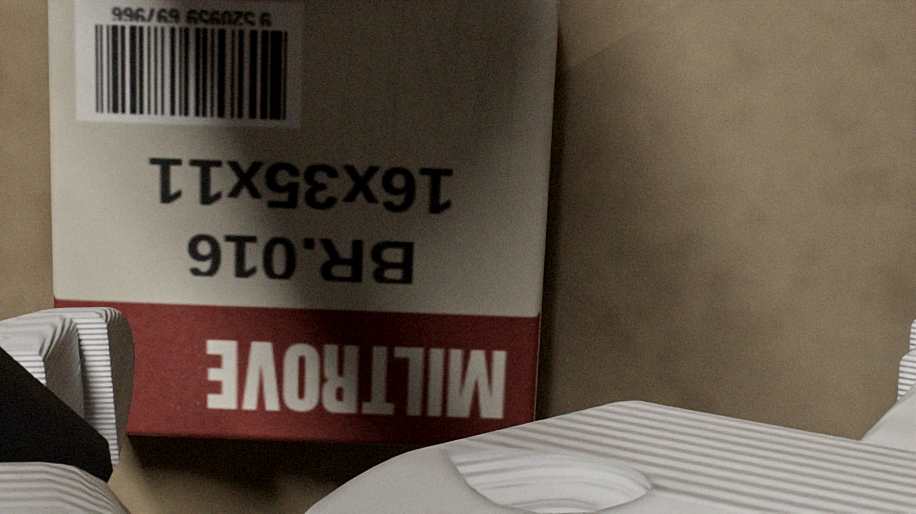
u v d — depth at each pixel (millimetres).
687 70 174
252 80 153
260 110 154
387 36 153
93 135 155
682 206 178
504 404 162
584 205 178
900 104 175
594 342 182
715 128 176
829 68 174
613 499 51
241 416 162
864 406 184
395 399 162
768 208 178
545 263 180
